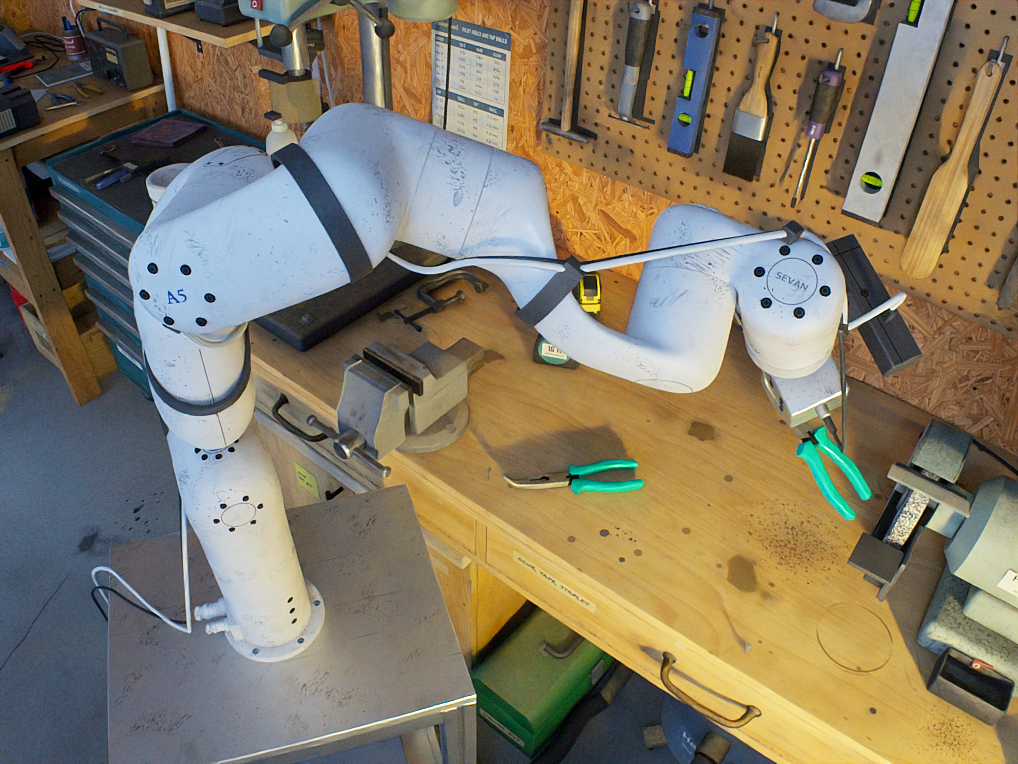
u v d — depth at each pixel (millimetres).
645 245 1412
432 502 1181
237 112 2052
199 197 502
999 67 811
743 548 991
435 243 527
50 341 2258
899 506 864
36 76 2238
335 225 441
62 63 2332
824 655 870
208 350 608
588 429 1154
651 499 1052
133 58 2060
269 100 1928
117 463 2249
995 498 785
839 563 973
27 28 2667
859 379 1260
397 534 1032
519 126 1456
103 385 2514
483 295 1410
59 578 1925
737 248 536
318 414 1283
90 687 1697
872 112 1005
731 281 542
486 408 1182
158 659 871
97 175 1814
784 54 1043
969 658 824
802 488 1072
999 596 795
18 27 2637
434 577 981
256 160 559
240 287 476
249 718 824
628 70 1167
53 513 2090
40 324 2440
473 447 1119
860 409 1203
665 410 1190
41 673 1712
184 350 597
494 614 1641
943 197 918
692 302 534
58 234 2223
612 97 1263
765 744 947
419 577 981
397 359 1055
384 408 1012
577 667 1619
